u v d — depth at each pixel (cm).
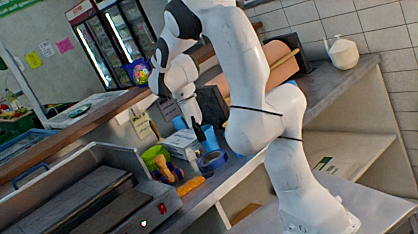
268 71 105.0
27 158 165.5
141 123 198.5
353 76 176.2
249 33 100.9
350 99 209.3
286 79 209.2
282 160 110.6
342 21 192.9
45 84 810.8
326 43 187.0
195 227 162.4
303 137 238.6
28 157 166.4
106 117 179.1
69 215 132.2
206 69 219.6
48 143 174.6
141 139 199.5
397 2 169.6
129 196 134.5
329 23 198.7
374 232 106.2
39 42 803.9
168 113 206.8
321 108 164.9
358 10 184.1
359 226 110.5
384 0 173.2
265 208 137.1
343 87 172.5
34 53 798.8
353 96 207.0
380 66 190.5
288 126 109.6
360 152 198.3
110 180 143.8
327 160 196.2
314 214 109.7
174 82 140.1
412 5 165.9
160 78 135.1
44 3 808.6
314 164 198.2
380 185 224.6
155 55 130.6
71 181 163.4
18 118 472.4
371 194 120.3
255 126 103.4
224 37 99.9
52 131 384.8
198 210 132.1
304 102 112.8
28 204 152.6
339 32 197.2
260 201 197.1
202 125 165.8
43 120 454.4
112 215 126.9
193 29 103.2
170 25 104.7
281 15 217.8
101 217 129.1
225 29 99.3
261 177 217.6
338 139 218.9
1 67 650.2
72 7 839.2
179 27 103.2
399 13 171.4
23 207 151.6
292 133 110.6
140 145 199.2
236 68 102.1
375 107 200.7
